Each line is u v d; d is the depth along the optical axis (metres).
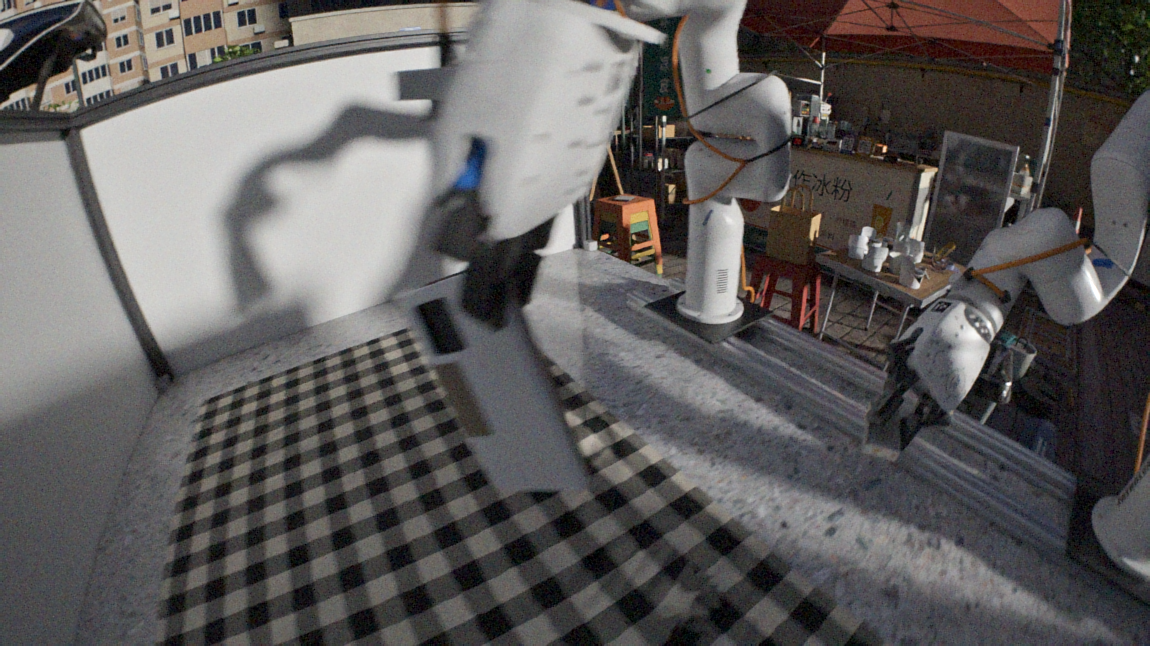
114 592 0.275
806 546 0.393
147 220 0.564
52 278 0.351
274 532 0.403
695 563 0.390
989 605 0.287
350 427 0.577
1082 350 1.860
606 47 0.144
